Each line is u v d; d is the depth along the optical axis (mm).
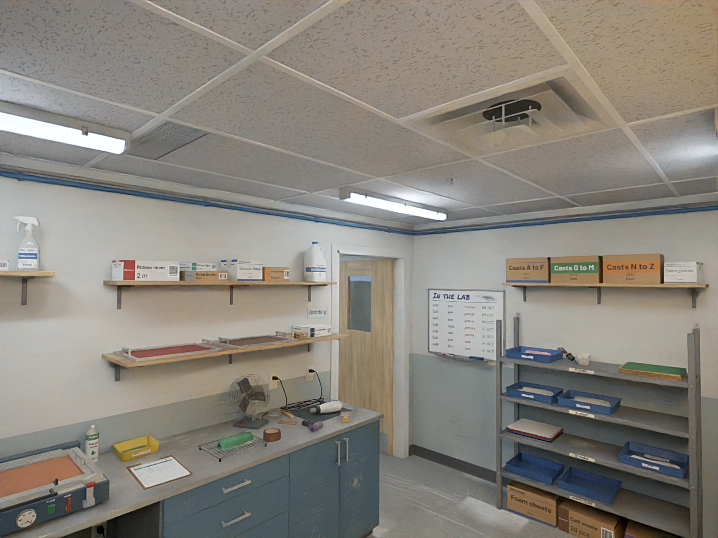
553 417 3404
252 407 2648
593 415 2851
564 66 1143
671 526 2564
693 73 1185
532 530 3016
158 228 2498
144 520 1982
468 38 1022
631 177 2359
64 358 2145
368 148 1873
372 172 2285
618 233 3121
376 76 1214
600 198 2952
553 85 1331
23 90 1319
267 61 1127
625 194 2813
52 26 984
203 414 2687
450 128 1603
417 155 1973
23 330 2025
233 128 1637
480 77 1216
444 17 941
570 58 1103
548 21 947
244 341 2730
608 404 2957
